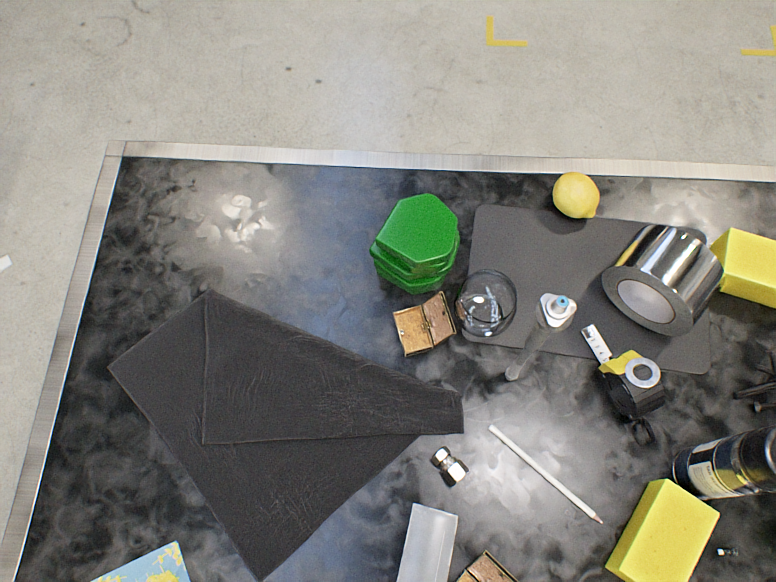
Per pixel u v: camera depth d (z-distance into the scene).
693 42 2.046
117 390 0.823
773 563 0.727
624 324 0.838
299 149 0.958
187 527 0.758
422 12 2.120
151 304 0.868
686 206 0.905
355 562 0.739
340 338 0.842
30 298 1.761
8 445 1.608
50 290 1.769
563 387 0.810
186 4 2.160
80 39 2.114
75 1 2.181
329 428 0.787
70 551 0.750
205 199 0.928
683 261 0.734
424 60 2.044
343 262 0.885
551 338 0.833
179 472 0.782
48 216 1.859
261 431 0.788
